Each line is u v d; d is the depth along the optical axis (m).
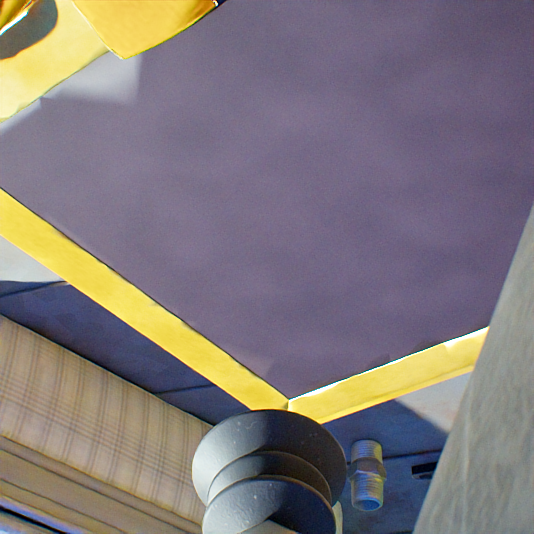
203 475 0.157
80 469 0.566
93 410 0.586
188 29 0.326
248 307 0.443
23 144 0.371
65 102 0.354
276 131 0.360
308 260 0.416
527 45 0.325
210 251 0.414
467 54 0.329
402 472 0.697
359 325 0.450
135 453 0.597
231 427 0.154
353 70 0.336
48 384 0.570
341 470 0.158
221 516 0.145
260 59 0.334
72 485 0.554
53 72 0.343
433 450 0.677
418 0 0.313
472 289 0.425
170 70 0.340
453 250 0.406
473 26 0.320
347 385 0.488
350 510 0.754
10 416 0.544
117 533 0.563
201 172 0.378
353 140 0.361
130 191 0.388
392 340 0.457
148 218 0.400
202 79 0.343
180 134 0.363
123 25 0.323
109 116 0.358
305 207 0.390
